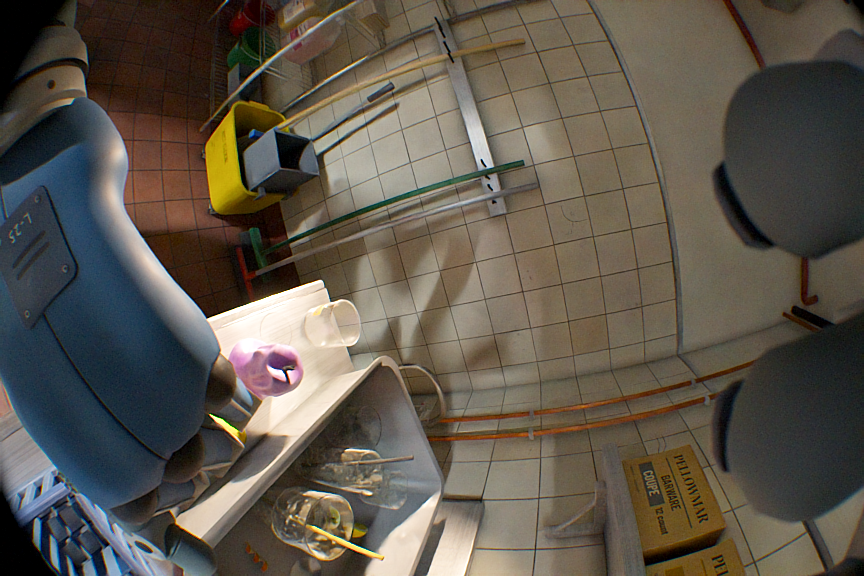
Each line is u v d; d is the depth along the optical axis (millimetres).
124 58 384
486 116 971
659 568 214
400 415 548
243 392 132
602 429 782
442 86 975
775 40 362
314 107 949
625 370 1046
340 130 1124
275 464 242
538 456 765
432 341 1265
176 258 844
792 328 727
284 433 337
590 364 1111
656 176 867
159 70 606
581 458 699
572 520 458
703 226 856
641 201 908
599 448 710
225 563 193
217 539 143
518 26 829
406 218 1015
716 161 771
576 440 778
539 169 979
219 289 1045
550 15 781
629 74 780
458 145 1028
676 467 365
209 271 1003
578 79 844
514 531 531
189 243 910
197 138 920
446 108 997
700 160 793
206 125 910
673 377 876
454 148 1034
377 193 1157
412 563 394
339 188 1196
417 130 1048
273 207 1318
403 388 538
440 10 871
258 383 308
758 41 463
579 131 902
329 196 1218
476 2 827
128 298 58
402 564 392
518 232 1058
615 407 858
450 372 1283
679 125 782
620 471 397
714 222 836
